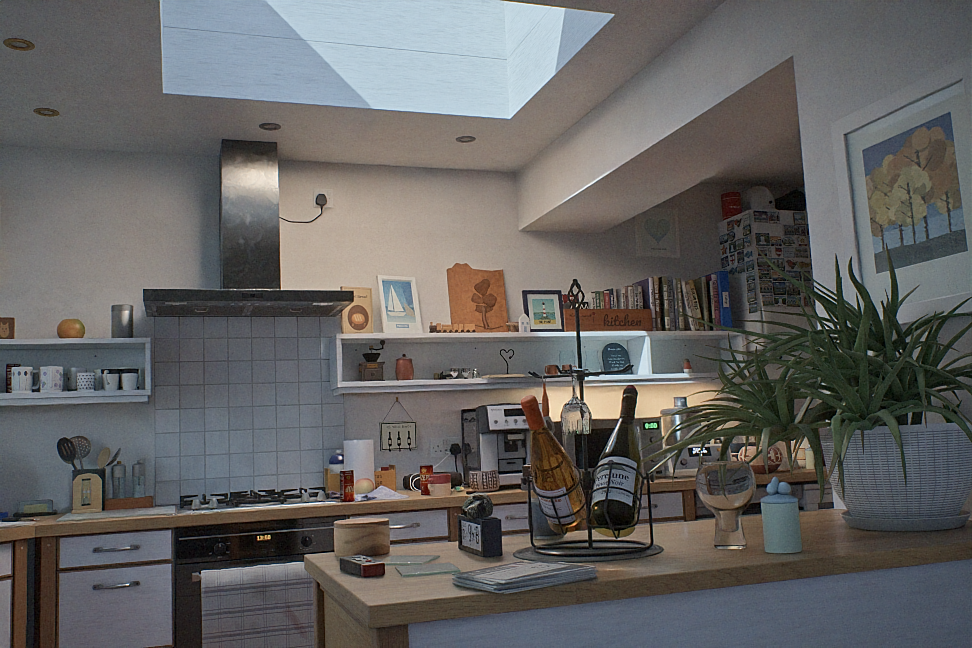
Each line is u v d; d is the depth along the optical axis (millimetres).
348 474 3388
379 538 1782
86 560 3051
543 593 1326
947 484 1749
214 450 3823
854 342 1849
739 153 3325
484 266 4332
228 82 3336
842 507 2282
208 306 3602
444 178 4323
